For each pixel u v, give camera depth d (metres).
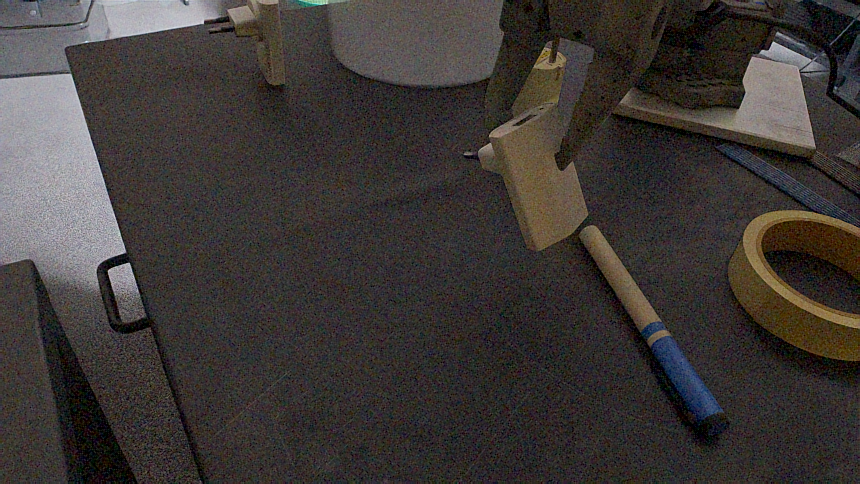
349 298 0.339
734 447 0.282
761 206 0.422
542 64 0.434
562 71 0.436
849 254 0.372
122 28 2.591
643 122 0.498
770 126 0.480
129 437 1.207
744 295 0.347
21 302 0.300
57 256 1.567
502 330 0.327
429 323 0.328
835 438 0.288
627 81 0.283
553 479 0.266
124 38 0.563
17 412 0.256
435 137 0.464
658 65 0.494
